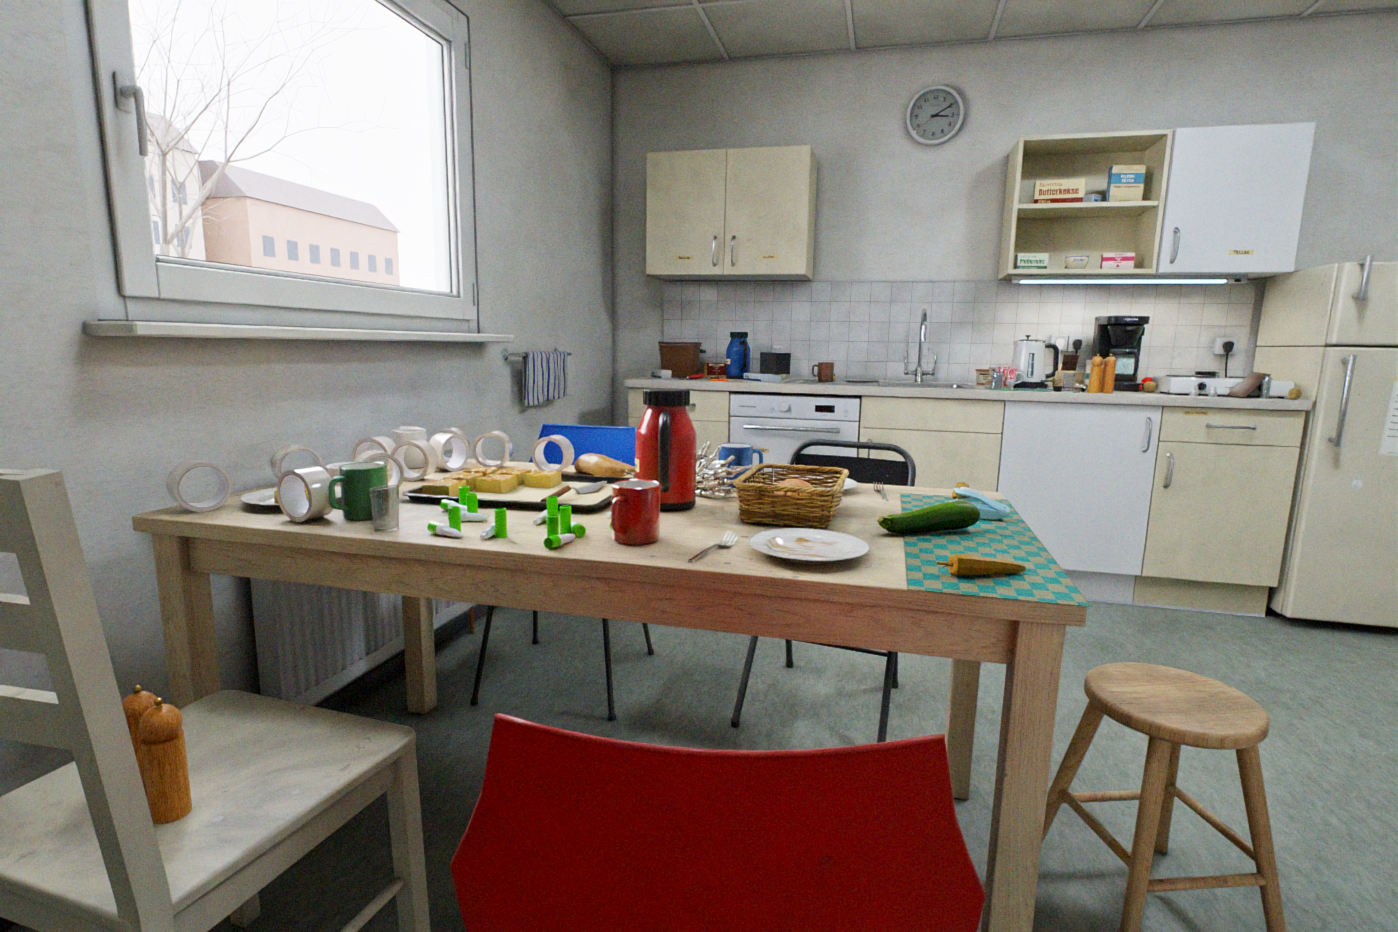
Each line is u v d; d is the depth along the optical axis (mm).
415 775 1188
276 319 1857
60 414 1377
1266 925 1317
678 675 2419
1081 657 2624
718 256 3571
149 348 1535
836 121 3639
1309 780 1889
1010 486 3168
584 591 1178
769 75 3681
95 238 1425
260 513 1370
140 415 1525
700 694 2290
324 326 2016
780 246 3492
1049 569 1111
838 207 3703
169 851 893
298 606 1853
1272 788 1851
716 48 3582
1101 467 3067
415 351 2399
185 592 1367
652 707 2202
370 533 1245
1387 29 3058
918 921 561
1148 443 2970
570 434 2488
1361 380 2755
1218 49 3211
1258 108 3210
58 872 855
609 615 1174
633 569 1106
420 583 1253
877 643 1074
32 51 1297
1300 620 3035
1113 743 2050
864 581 1040
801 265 3482
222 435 1718
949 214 3582
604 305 3955
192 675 1392
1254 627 2947
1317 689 2408
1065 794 1491
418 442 1704
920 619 1052
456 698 2234
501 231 2876
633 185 3939
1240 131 2974
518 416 3101
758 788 509
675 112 3823
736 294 3890
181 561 1355
